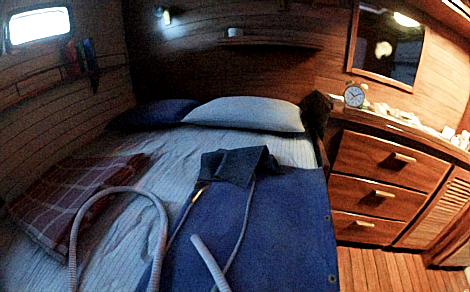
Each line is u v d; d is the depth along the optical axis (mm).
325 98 642
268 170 523
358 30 558
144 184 490
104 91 851
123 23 714
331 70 778
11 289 175
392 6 370
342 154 660
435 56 441
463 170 454
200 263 301
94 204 369
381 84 722
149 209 416
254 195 439
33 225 286
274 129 710
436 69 489
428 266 850
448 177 518
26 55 252
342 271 967
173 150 653
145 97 1132
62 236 278
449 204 606
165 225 349
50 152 598
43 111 487
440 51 400
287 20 643
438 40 363
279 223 373
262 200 426
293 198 430
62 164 582
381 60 622
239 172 488
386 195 686
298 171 514
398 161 587
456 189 531
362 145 604
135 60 934
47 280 232
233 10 651
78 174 507
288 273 289
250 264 303
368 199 767
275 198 430
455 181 510
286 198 429
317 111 816
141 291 250
